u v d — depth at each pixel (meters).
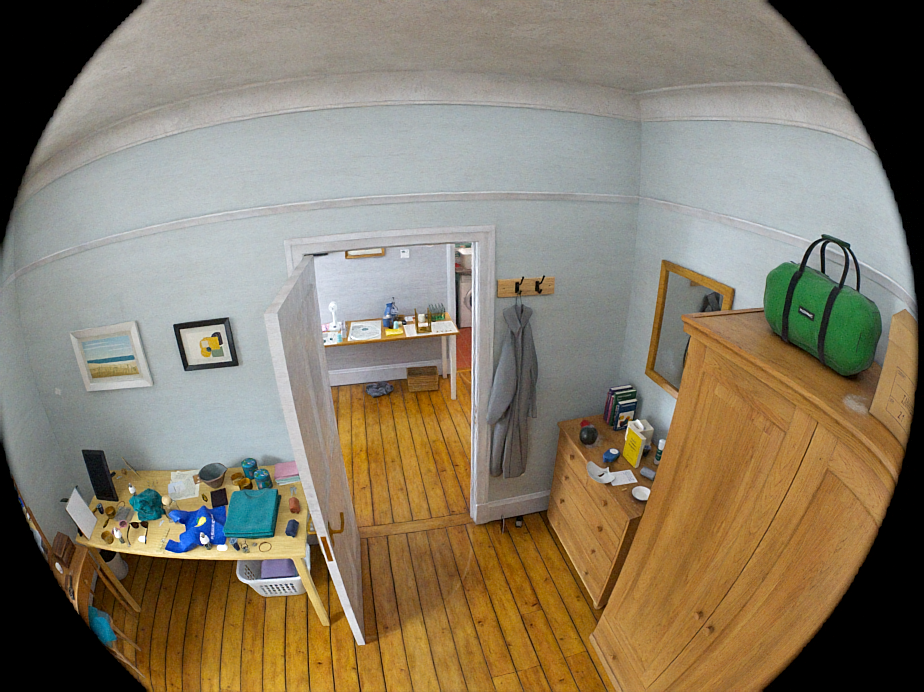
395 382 5.083
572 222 2.306
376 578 2.557
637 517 1.859
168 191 1.763
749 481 1.031
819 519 0.733
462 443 3.976
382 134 1.921
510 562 2.683
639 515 1.863
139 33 0.567
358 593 2.251
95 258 1.760
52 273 1.684
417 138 1.964
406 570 2.630
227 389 2.243
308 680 1.789
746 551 1.006
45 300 1.720
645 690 1.424
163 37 0.689
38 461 1.714
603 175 2.232
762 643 0.808
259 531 1.881
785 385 0.886
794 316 0.994
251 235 1.965
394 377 5.121
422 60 1.527
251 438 2.394
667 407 2.285
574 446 2.426
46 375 1.878
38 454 1.738
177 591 2.197
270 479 2.261
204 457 2.372
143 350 2.019
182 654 1.717
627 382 2.697
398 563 2.685
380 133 1.917
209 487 2.217
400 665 1.953
